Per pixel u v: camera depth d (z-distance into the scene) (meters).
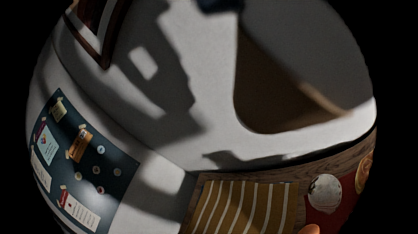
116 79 0.280
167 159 0.653
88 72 0.296
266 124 0.051
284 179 0.278
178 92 0.251
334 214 0.084
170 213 0.542
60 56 0.266
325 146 0.209
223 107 0.243
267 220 0.227
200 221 0.366
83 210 0.249
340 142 0.174
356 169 0.089
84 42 0.174
